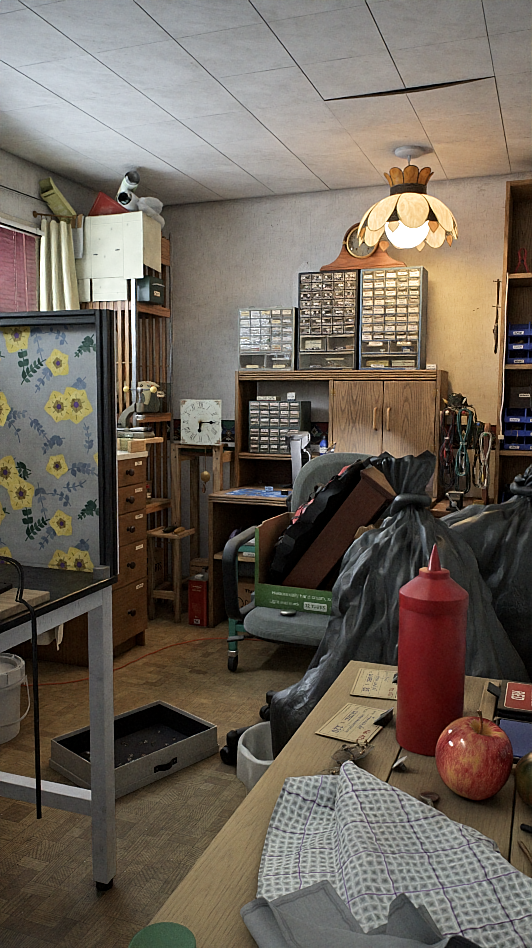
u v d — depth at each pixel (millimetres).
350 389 3730
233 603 2372
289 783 731
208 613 3763
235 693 2934
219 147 3301
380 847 625
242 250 4174
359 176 3714
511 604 1636
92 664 1701
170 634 3657
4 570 1746
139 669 3184
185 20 2190
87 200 3973
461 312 3793
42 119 2982
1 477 1796
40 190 3608
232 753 2361
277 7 2113
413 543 1409
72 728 2614
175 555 3802
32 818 2055
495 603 1651
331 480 2304
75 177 3769
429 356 3871
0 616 1354
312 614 2319
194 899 610
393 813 672
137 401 3722
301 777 742
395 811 674
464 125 2998
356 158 3436
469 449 3846
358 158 3435
